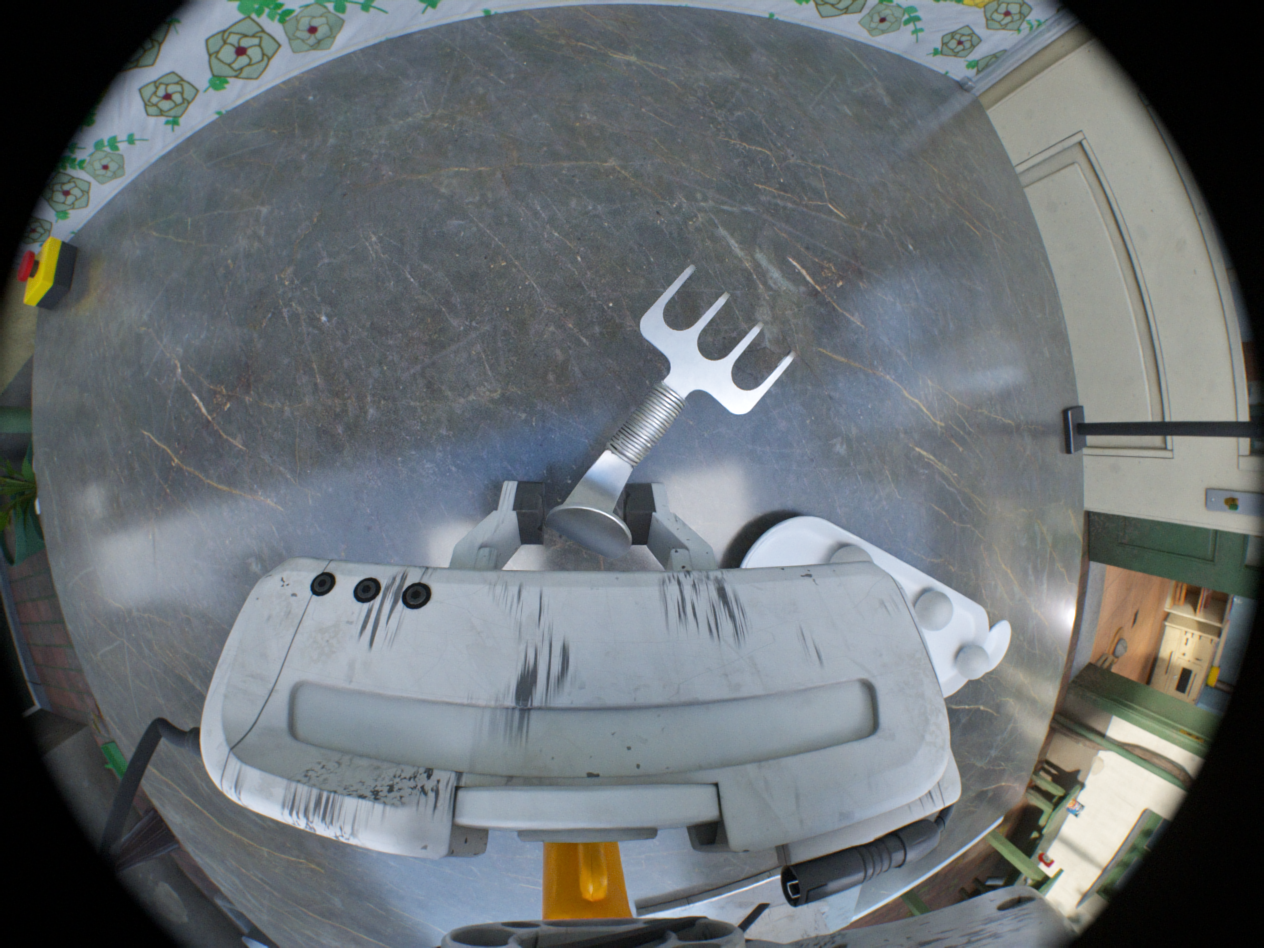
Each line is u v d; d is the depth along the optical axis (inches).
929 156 12.13
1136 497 16.63
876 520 12.45
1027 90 12.07
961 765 14.61
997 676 14.33
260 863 10.15
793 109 11.22
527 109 10.13
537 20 9.75
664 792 2.36
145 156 6.93
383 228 9.89
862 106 11.58
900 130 11.87
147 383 8.81
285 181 9.15
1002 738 15.09
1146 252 10.35
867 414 12.16
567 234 10.64
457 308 10.40
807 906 13.00
